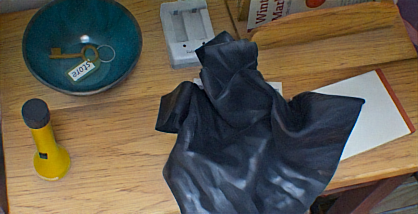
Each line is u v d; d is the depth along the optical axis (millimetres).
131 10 861
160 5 870
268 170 752
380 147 800
